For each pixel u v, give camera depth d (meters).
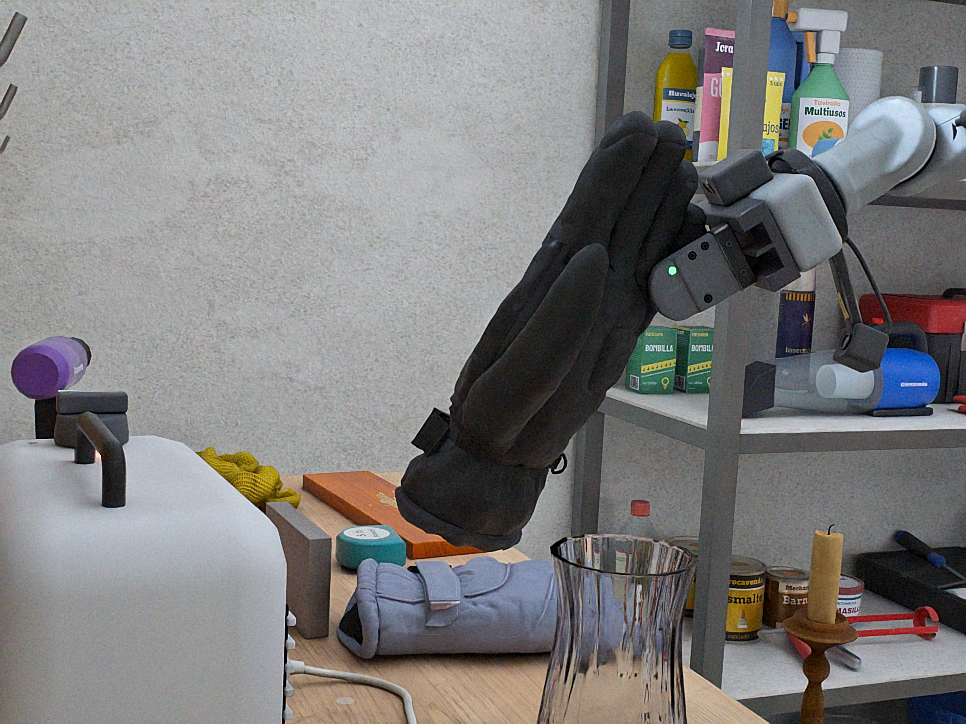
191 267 1.870
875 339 0.757
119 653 0.486
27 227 1.776
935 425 1.859
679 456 2.238
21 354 1.244
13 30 0.423
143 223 1.836
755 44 1.651
